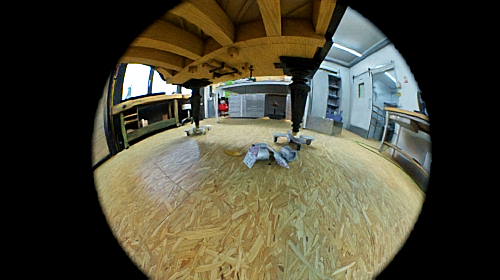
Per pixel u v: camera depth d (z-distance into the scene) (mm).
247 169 472
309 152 688
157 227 115
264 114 3231
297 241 169
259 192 340
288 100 2751
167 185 290
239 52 398
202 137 955
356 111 2116
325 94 2468
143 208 135
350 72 1888
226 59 471
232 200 297
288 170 475
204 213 231
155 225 116
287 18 148
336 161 564
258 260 126
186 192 289
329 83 2303
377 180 314
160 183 285
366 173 402
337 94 2526
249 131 1211
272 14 92
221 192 324
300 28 175
